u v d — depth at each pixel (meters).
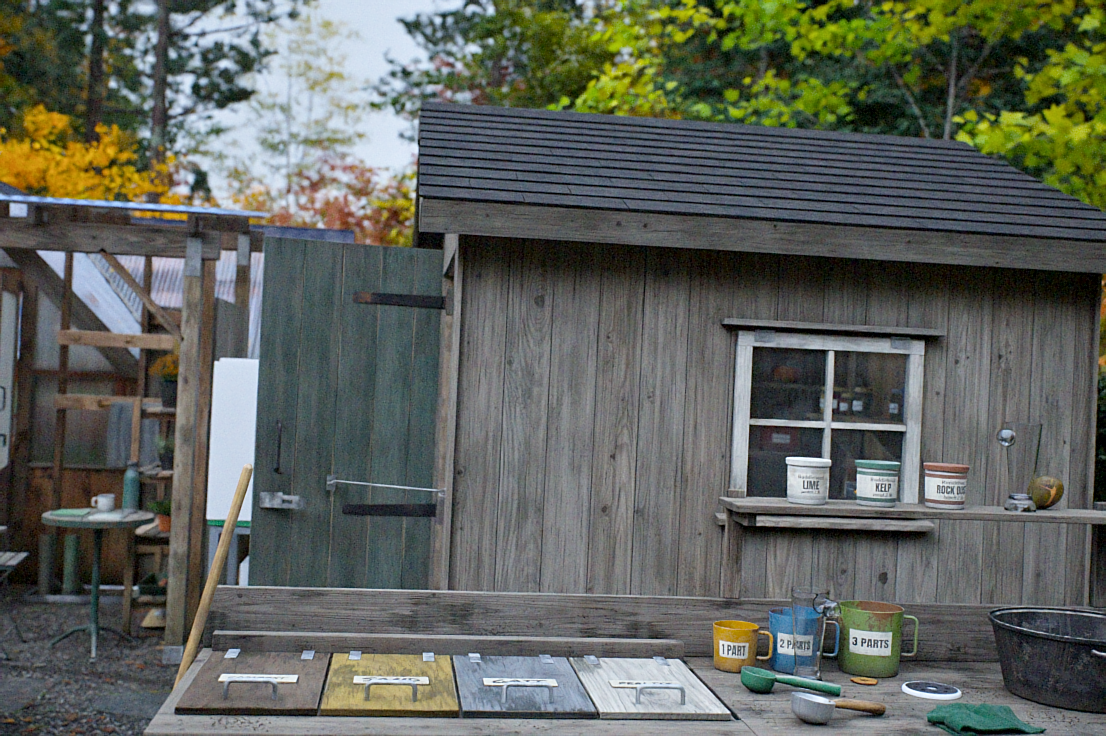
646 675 2.613
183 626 6.062
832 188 4.026
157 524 7.017
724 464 3.710
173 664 6.058
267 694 2.321
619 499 3.668
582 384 3.656
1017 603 3.826
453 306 4.191
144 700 5.366
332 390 4.094
